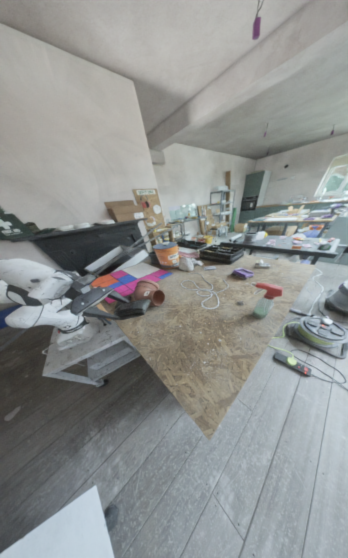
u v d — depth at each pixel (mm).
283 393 806
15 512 564
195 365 416
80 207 1441
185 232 3593
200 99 1506
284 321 1256
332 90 1710
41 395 938
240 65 1198
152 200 1907
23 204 1180
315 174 3865
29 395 946
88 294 352
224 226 3960
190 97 1538
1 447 737
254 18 926
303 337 1070
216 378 379
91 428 764
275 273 846
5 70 875
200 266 1066
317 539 460
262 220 2405
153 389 896
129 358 925
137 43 983
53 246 1400
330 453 606
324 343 993
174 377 393
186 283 858
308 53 1011
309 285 1689
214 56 1136
